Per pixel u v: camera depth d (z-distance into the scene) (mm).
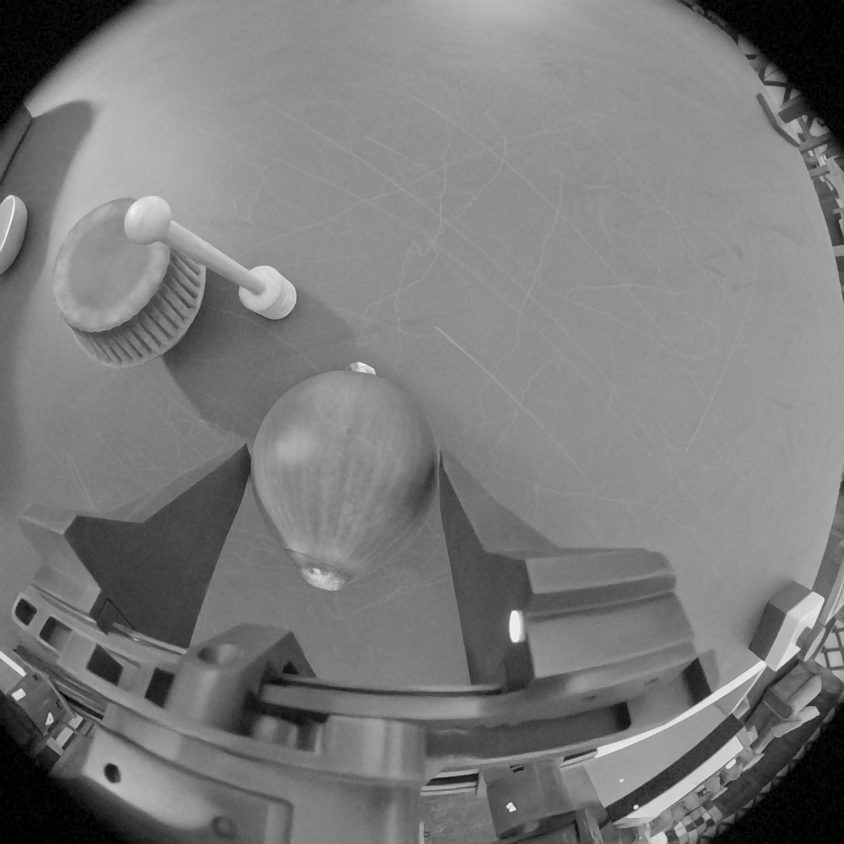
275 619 186
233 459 114
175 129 144
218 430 171
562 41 144
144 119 139
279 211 158
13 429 161
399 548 119
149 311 107
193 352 165
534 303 170
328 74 146
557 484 182
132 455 170
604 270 169
